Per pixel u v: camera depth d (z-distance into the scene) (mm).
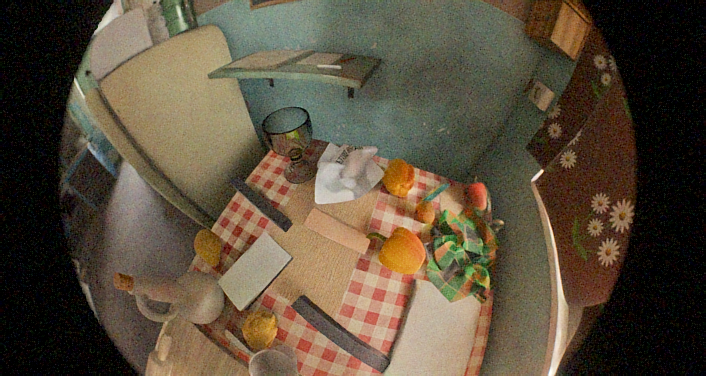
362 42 455
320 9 394
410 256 254
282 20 445
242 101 720
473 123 515
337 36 459
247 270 261
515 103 380
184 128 463
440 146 651
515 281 232
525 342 109
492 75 363
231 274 250
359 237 340
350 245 329
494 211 420
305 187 426
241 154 839
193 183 569
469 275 270
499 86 374
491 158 510
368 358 173
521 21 195
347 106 671
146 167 335
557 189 155
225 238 324
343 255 326
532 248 224
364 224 372
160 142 374
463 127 545
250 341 161
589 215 80
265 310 243
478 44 319
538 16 130
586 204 89
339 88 618
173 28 281
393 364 182
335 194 383
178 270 756
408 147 721
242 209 376
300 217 374
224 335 189
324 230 351
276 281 281
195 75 424
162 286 122
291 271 298
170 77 329
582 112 116
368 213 389
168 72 313
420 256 258
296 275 294
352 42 464
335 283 290
